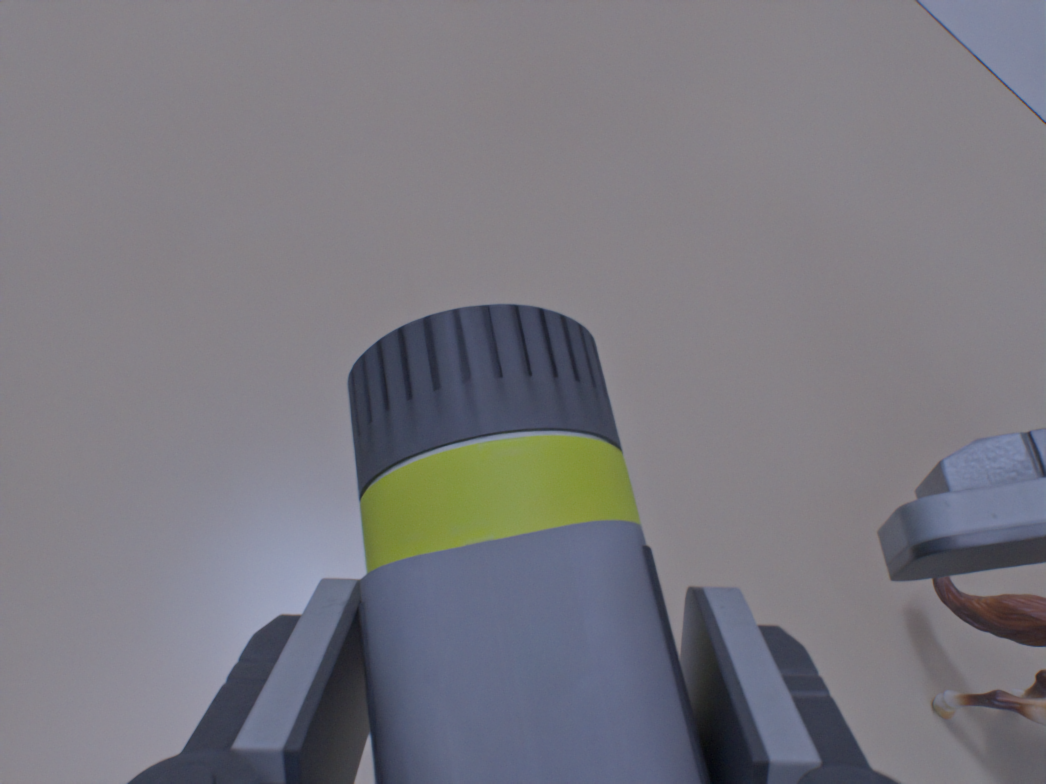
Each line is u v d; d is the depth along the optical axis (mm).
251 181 482
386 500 105
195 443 403
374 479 109
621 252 525
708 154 587
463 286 484
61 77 484
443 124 539
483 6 602
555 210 528
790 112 630
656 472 457
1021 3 681
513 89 570
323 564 391
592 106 581
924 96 682
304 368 436
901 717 426
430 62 563
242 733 81
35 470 380
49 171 453
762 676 92
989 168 658
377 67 549
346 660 99
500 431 102
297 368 435
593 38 615
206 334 431
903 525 99
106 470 387
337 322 453
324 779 89
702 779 90
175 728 346
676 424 475
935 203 622
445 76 560
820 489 478
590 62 602
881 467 496
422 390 106
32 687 340
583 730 87
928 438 515
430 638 92
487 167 531
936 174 638
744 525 455
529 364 108
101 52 499
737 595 109
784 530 460
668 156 576
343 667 97
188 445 402
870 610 450
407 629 93
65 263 430
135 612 362
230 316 439
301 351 440
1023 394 552
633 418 470
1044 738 439
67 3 511
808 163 608
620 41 621
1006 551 99
